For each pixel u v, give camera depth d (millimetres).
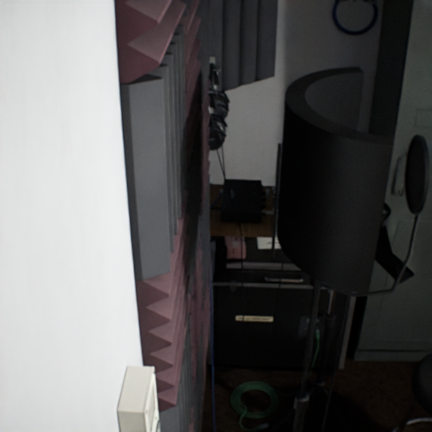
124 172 827
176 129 982
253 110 2703
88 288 652
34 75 457
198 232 1518
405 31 2050
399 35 2138
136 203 854
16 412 437
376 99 2543
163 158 839
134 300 936
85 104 612
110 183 744
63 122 540
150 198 861
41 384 497
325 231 1102
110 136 733
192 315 1426
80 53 582
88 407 657
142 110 789
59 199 539
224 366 2769
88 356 657
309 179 1085
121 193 813
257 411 2599
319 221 1102
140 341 994
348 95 1282
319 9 2449
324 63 2571
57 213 534
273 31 2500
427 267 2519
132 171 828
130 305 903
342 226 1075
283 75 2610
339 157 1016
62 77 529
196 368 1626
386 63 2354
